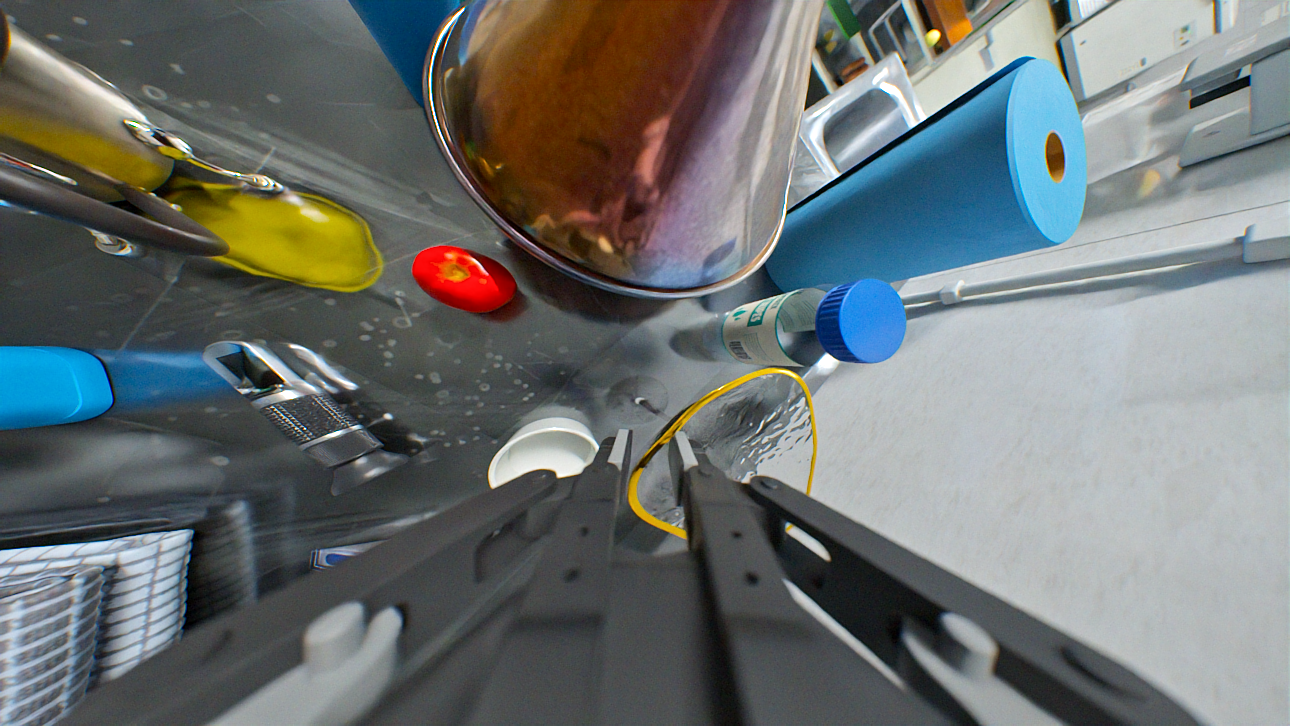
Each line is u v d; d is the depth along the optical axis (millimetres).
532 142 116
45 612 114
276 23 170
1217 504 111
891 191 202
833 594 52
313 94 177
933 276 355
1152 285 189
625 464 84
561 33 94
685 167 118
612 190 124
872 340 186
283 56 171
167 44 154
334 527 188
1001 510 147
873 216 218
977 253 201
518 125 114
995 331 235
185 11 156
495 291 179
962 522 153
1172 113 321
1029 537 134
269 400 155
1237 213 193
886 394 253
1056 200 180
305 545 183
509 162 124
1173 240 205
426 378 206
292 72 173
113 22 146
